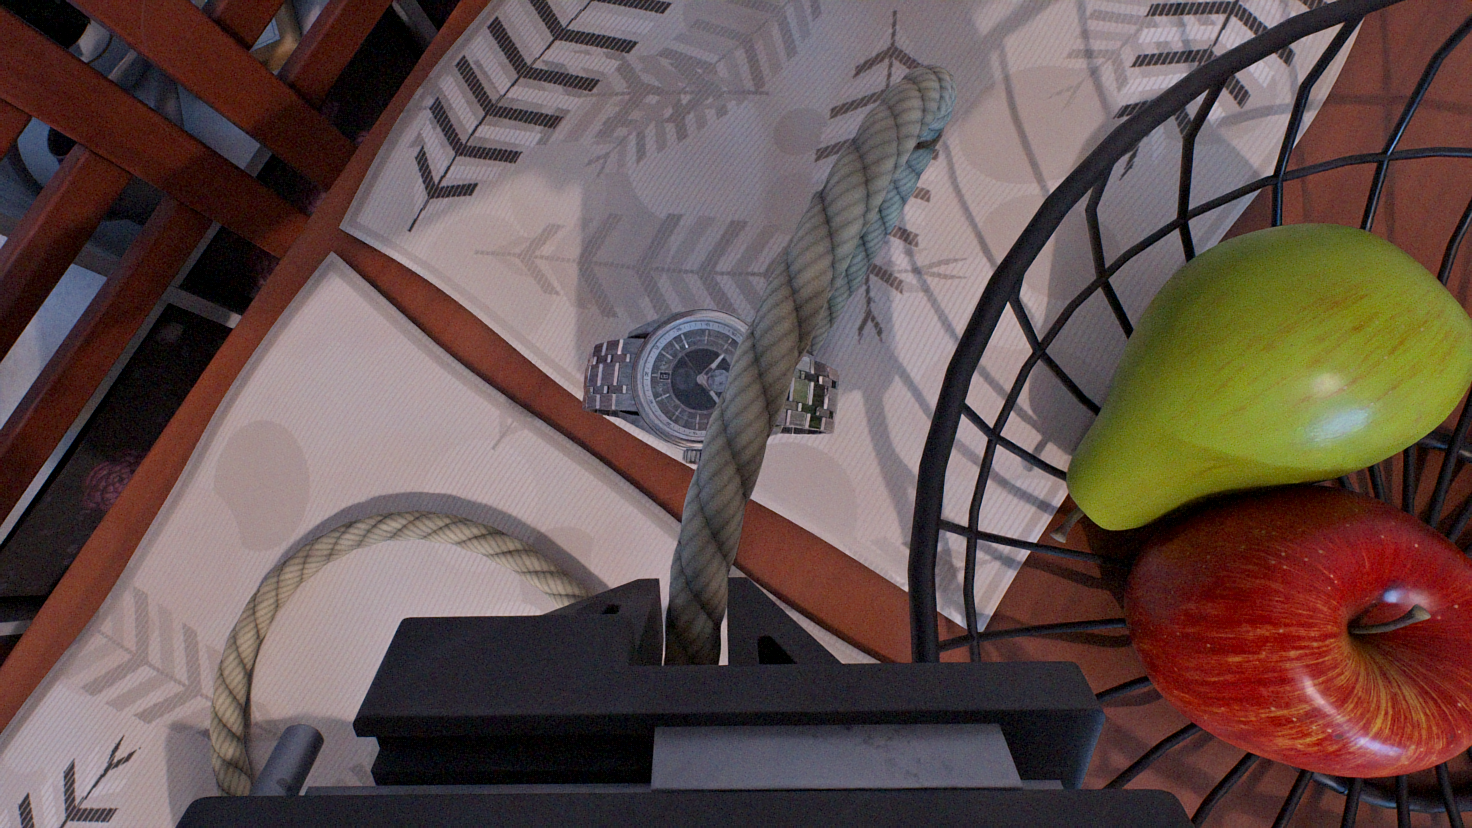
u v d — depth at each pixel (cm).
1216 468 19.2
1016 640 25.0
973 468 25.8
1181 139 26.7
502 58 31.2
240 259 78.7
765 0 30.1
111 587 30.0
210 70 40.7
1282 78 26.6
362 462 29.1
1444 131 25.8
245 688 27.7
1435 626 17.4
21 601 78.8
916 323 27.0
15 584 76.0
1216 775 23.5
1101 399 25.6
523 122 30.6
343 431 29.3
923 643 16.7
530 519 27.7
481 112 30.9
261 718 27.9
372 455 29.1
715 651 14.2
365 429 29.3
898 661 25.4
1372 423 17.1
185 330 78.0
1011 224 27.1
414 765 9.5
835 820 7.7
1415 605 16.9
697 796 8.0
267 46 70.6
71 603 30.1
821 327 26.3
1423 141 25.9
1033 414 25.8
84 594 30.1
